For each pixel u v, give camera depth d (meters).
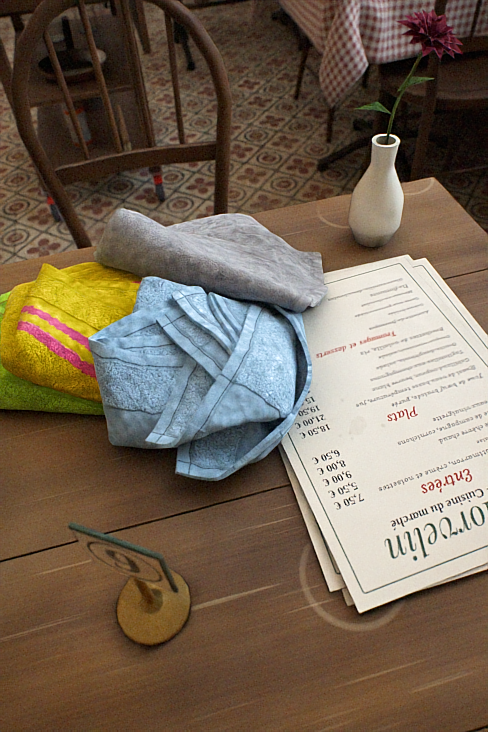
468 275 0.545
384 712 0.311
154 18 3.312
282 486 0.409
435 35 0.438
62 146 1.968
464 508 0.380
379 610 0.347
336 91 1.455
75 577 0.373
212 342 0.425
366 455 0.412
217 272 0.467
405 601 0.349
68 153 1.932
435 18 0.440
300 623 0.345
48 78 1.746
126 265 0.487
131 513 0.401
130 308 0.457
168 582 0.292
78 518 0.401
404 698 0.315
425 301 0.515
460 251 0.570
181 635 0.345
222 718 0.314
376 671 0.325
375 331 0.494
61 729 0.316
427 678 0.321
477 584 0.353
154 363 0.418
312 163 2.116
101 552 0.293
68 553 0.384
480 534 0.367
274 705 0.317
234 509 0.398
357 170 2.064
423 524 0.374
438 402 0.439
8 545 0.391
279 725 0.310
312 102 2.454
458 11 1.425
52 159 1.911
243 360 0.402
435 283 0.532
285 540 0.380
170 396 0.411
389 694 0.317
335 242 0.593
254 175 2.086
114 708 0.321
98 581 0.370
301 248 0.590
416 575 0.352
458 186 1.953
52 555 0.384
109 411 0.409
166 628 0.341
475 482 0.392
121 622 0.346
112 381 0.407
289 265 0.529
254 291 0.466
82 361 0.435
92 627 0.351
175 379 0.420
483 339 0.482
